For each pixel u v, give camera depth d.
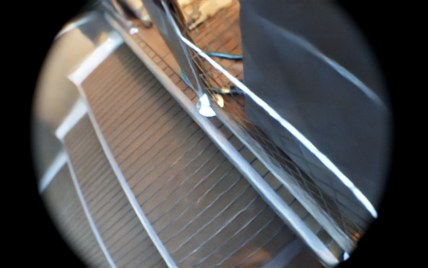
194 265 0.677
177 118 0.920
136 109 1.004
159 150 0.884
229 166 0.778
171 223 0.756
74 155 1.339
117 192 1.138
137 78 1.084
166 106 0.961
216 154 0.809
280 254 0.626
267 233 0.659
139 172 0.871
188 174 0.810
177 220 0.754
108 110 1.059
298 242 0.625
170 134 0.899
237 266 0.642
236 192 0.737
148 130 0.938
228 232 0.693
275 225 0.662
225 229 0.699
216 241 0.692
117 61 1.195
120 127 0.991
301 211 0.448
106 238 1.051
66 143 1.408
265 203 0.697
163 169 0.847
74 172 1.284
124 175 0.886
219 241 0.689
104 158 1.251
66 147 1.393
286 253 0.622
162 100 0.980
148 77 1.063
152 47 0.784
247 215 0.698
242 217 0.700
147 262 0.948
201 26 0.756
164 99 0.979
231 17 0.734
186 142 0.864
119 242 1.024
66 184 1.574
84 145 1.343
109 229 1.066
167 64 0.725
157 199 0.806
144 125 0.955
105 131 1.011
